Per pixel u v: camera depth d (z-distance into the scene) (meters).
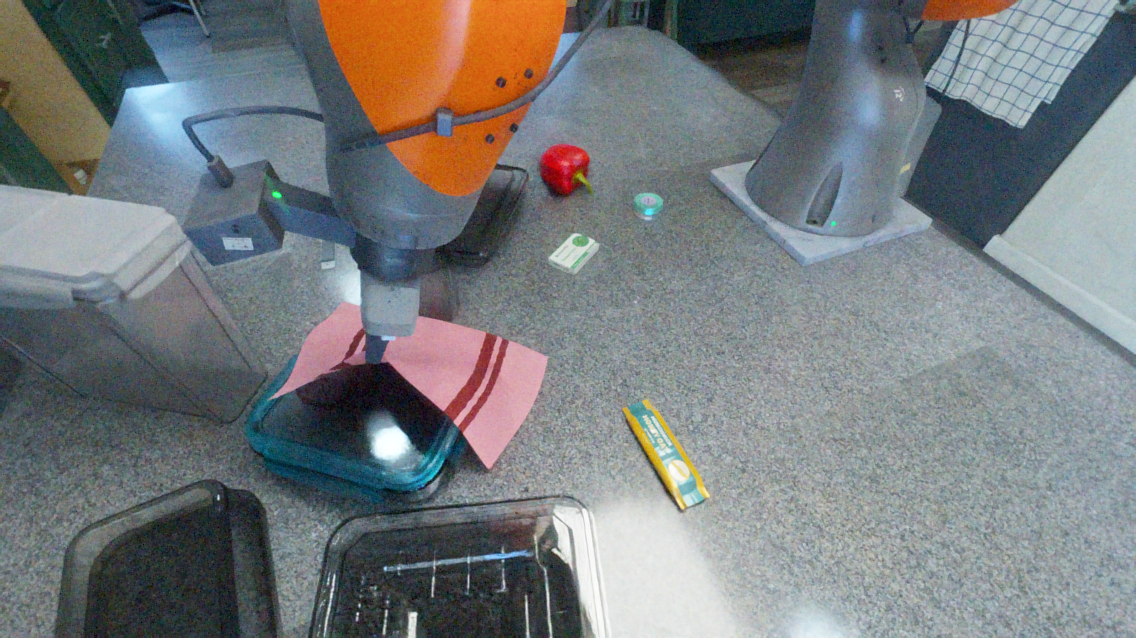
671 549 0.481
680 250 0.780
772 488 0.524
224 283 0.711
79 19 1.628
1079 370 0.637
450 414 0.487
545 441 0.555
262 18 3.442
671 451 0.533
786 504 0.513
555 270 0.744
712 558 0.477
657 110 1.098
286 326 0.660
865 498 0.519
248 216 0.309
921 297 0.721
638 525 0.496
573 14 3.628
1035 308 0.711
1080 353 0.656
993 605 0.454
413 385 0.472
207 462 0.531
